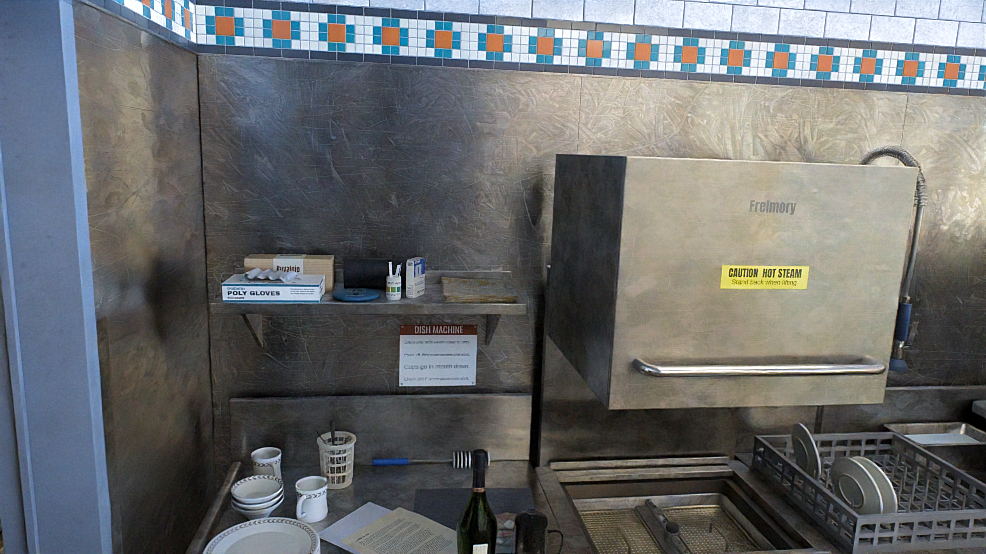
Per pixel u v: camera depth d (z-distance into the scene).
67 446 1.219
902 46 2.141
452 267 2.063
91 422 1.217
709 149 2.112
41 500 1.230
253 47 1.867
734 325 1.455
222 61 1.861
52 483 1.227
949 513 1.733
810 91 2.125
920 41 2.147
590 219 1.591
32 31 1.088
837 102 2.145
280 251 1.980
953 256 2.310
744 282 1.439
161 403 1.591
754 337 1.468
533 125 2.018
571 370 2.082
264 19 1.859
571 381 2.088
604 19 1.990
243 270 1.962
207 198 1.923
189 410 1.810
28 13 1.082
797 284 1.458
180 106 1.711
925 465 2.108
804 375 1.424
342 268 2.015
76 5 1.152
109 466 1.297
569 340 1.772
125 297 1.373
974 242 2.312
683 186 1.380
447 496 1.912
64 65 1.104
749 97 2.100
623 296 1.406
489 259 2.076
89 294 1.201
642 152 2.083
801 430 2.046
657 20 2.014
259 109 1.898
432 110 1.967
